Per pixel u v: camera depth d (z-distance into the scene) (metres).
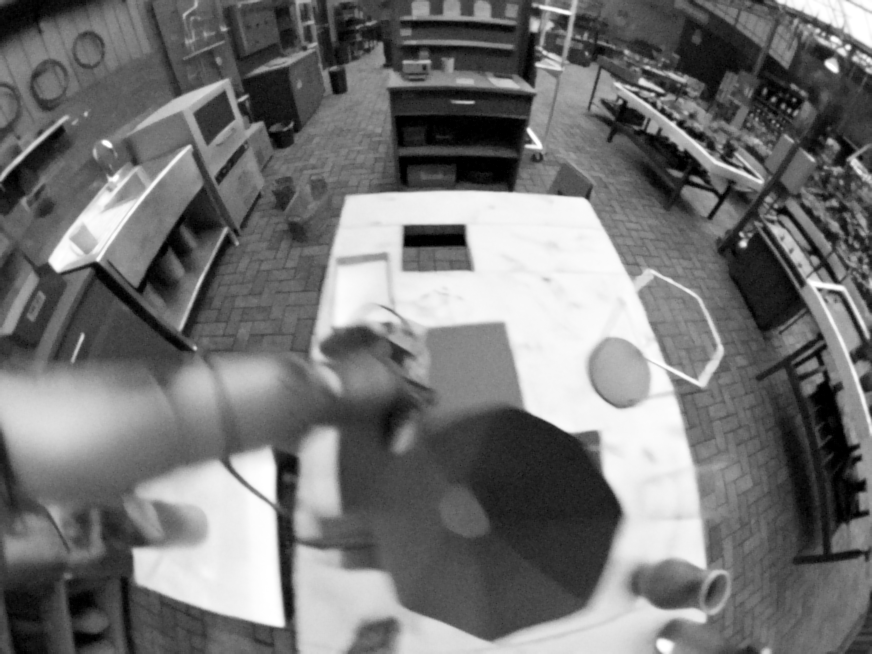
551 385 0.567
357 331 0.352
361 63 5.579
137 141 1.201
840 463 0.682
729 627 0.599
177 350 1.418
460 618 0.172
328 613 0.339
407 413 0.459
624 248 2.076
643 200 2.490
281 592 0.371
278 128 2.904
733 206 2.740
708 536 0.968
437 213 0.837
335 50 5.401
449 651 0.308
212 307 1.751
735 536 0.923
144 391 0.101
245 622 0.805
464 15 1.342
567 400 0.550
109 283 1.263
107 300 0.902
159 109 1.383
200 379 0.134
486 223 0.817
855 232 1.736
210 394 0.134
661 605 0.258
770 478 1.054
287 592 0.389
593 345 0.607
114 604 0.558
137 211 1.015
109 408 0.080
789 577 0.613
